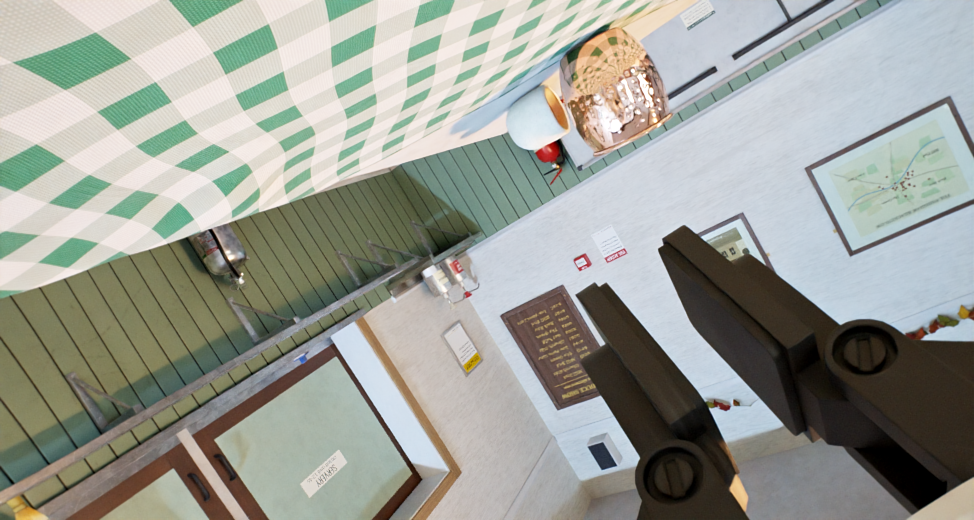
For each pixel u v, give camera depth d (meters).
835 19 2.715
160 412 2.161
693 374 3.674
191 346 2.487
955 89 2.609
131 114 0.212
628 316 0.111
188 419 2.298
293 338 2.908
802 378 0.094
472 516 3.356
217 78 0.227
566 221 3.669
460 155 3.811
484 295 4.125
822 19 2.572
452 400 3.623
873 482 2.894
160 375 2.332
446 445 3.426
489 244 3.962
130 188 0.274
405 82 0.368
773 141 3.033
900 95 2.713
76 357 2.102
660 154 3.293
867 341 0.088
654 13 0.626
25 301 2.038
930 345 0.087
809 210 3.074
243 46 0.216
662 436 0.099
